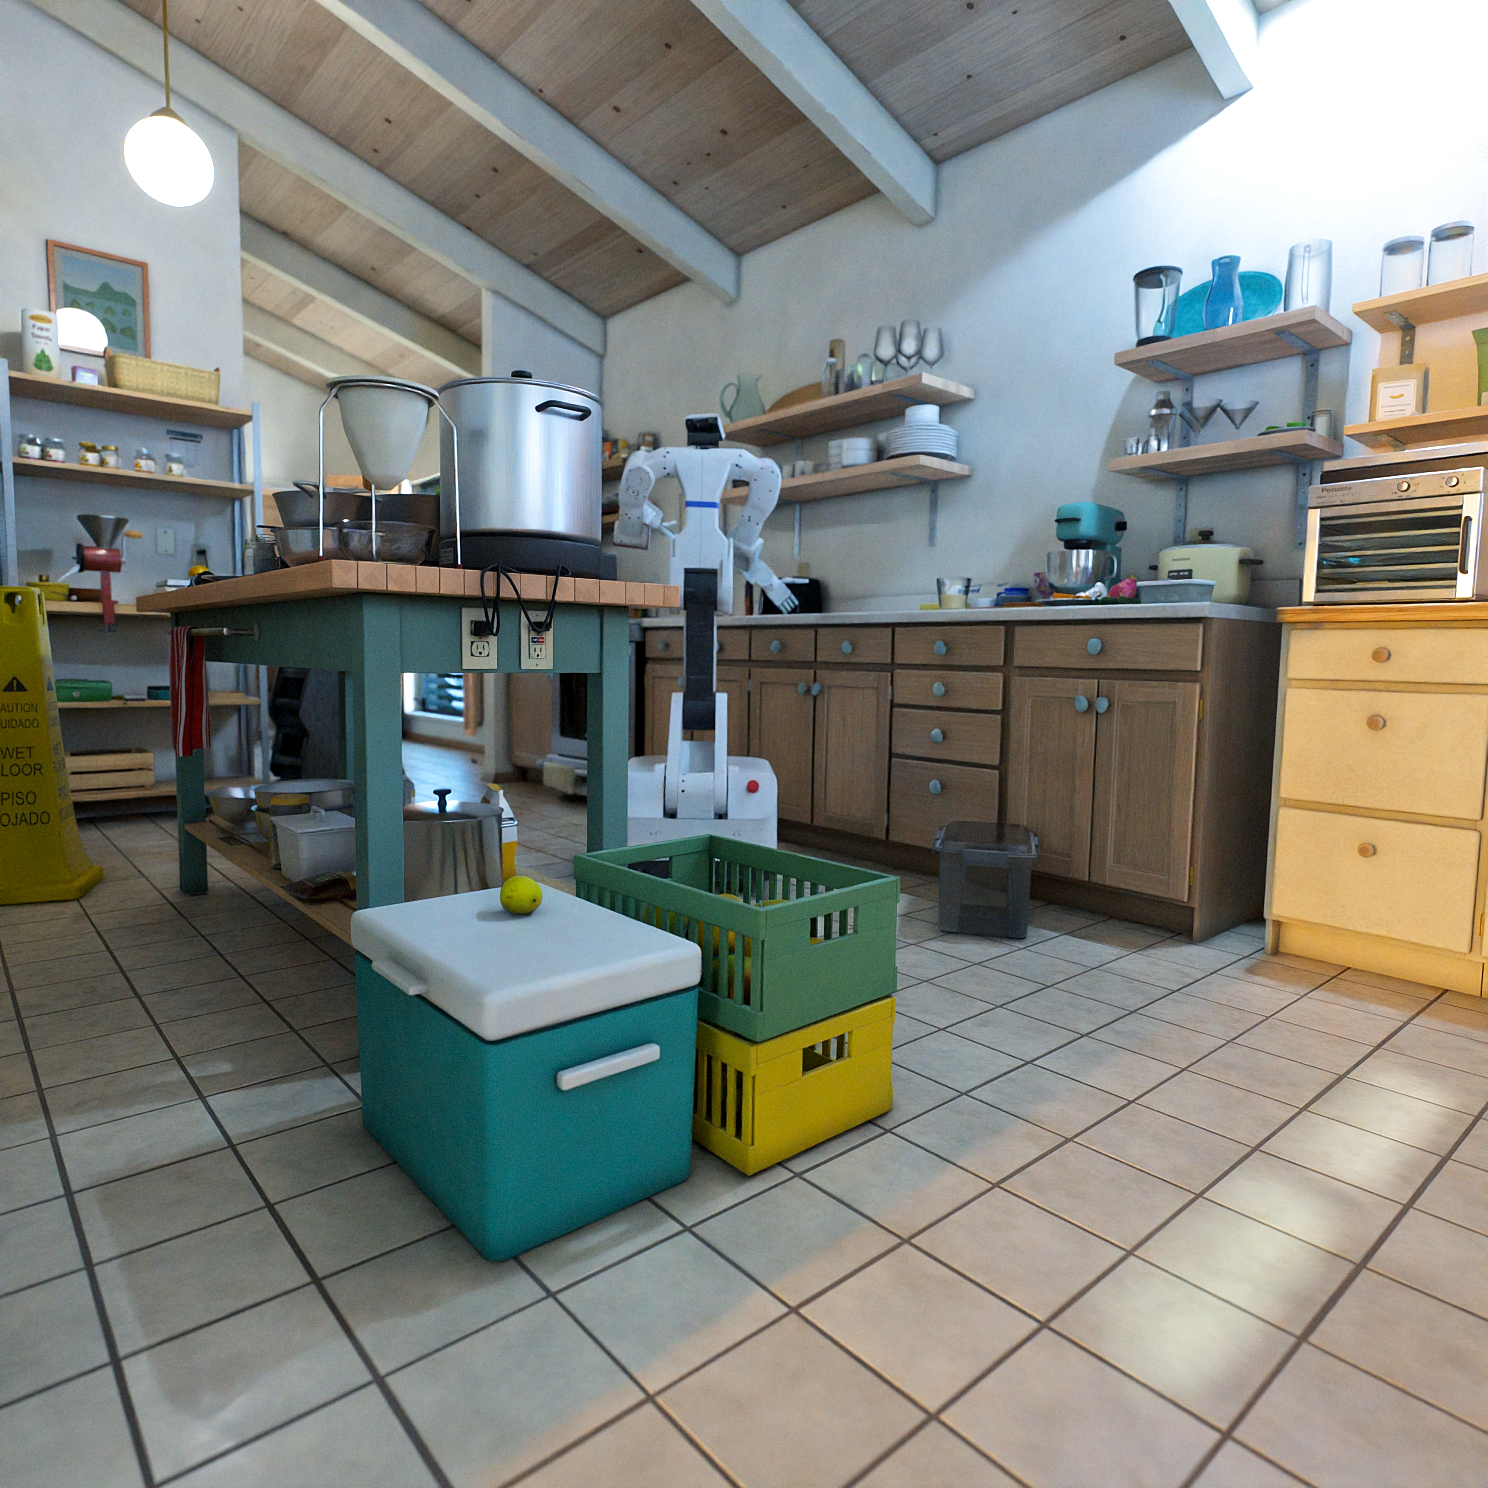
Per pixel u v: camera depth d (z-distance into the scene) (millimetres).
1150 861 2626
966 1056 1811
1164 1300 1129
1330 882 2324
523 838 3840
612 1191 1276
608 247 4888
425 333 6136
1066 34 3099
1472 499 2154
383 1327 1062
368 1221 1258
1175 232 3102
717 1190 1344
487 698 5441
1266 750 2781
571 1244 1216
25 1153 1410
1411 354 2629
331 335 6757
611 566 2108
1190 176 3058
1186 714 2526
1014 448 3587
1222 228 2992
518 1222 1183
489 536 1881
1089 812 2749
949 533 3828
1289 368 2865
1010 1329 1076
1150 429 3062
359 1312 1085
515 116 3890
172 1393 963
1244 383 2963
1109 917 2810
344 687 3157
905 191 3694
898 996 2125
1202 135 3025
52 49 3879
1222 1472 891
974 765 3067
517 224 4879
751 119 3790
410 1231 1238
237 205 4358
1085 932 2651
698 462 3253
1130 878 2664
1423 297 2415
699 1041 1444
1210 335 2745
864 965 1504
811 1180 1375
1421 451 2290
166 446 4246
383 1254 1192
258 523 4177
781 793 3745
